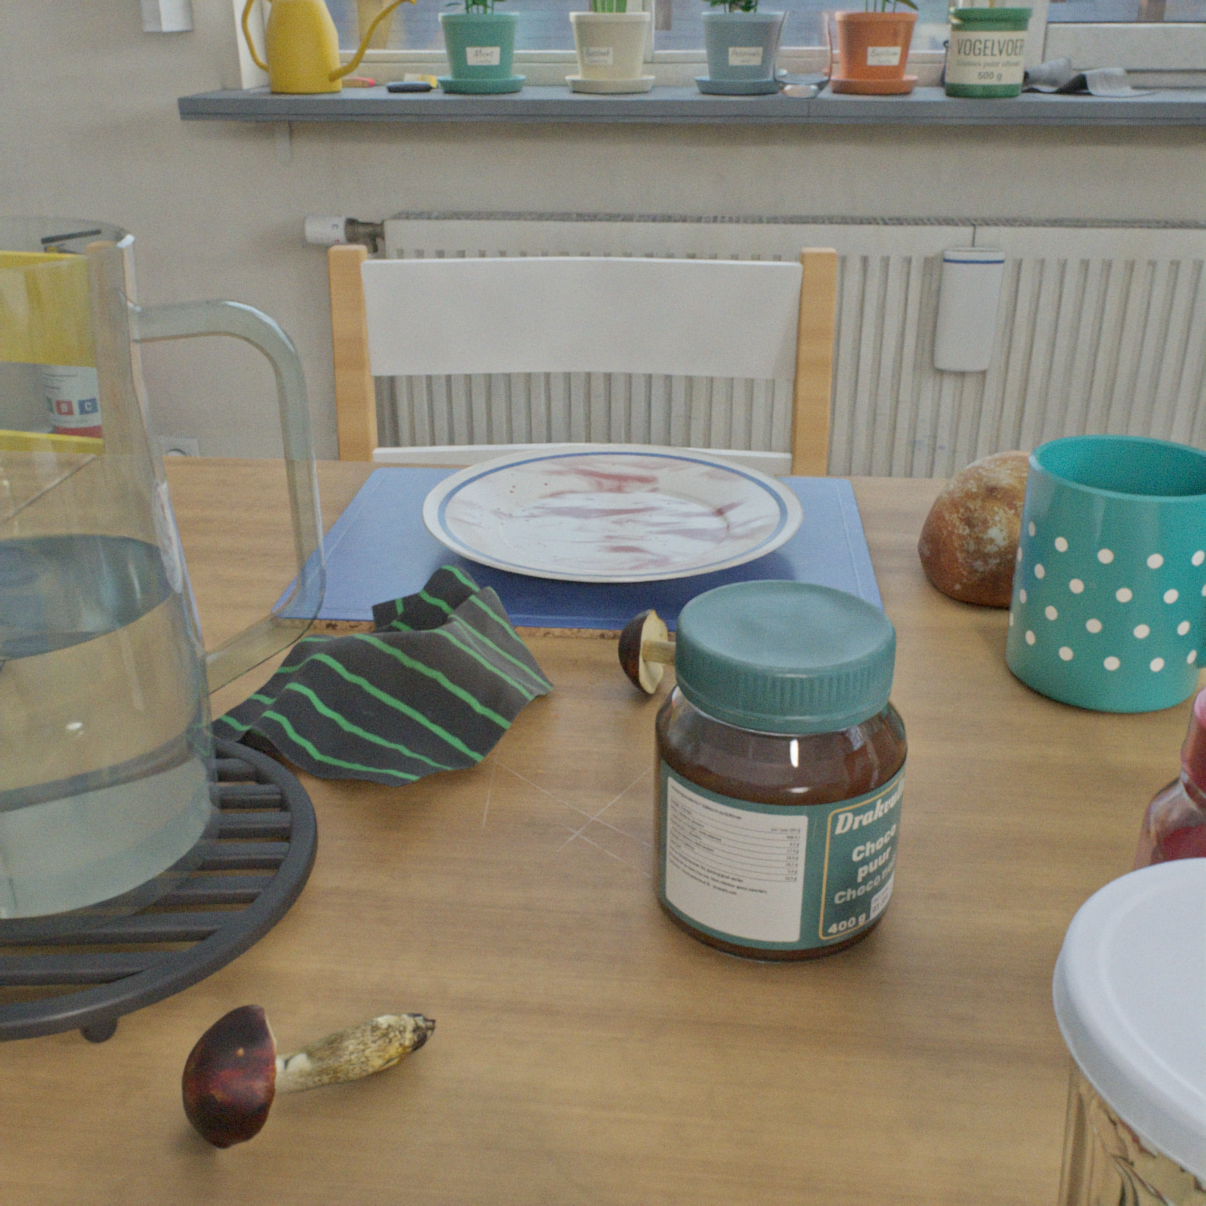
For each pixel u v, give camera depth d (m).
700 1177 0.331
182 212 2.221
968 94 1.887
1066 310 2.016
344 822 0.473
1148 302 2.004
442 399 2.177
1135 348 2.036
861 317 2.058
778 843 0.379
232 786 0.468
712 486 0.738
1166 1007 0.232
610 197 2.140
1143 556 0.508
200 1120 0.330
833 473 2.162
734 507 0.712
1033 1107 0.351
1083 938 0.248
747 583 0.419
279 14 1.974
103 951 0.410
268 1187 0.329
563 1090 0.357
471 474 0.740
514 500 0.729
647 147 2.102
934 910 0.427
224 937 0.393
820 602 0.406
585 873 0.445
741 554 0.635
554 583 0.649
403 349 1.059
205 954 0.386
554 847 0.459
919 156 2.066
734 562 0.619
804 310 1.023
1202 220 2.029
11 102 2.174
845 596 0.410
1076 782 0.496
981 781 0.496
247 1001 0.389
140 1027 0.380
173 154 2.182
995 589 0.624
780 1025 0.379
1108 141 2.030
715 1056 0.368
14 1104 0.353
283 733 0.505
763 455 1.066
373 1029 0.357
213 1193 0.327
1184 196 2.052
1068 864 0.449
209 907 0.430
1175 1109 0.210
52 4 2.102
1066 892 0.435
